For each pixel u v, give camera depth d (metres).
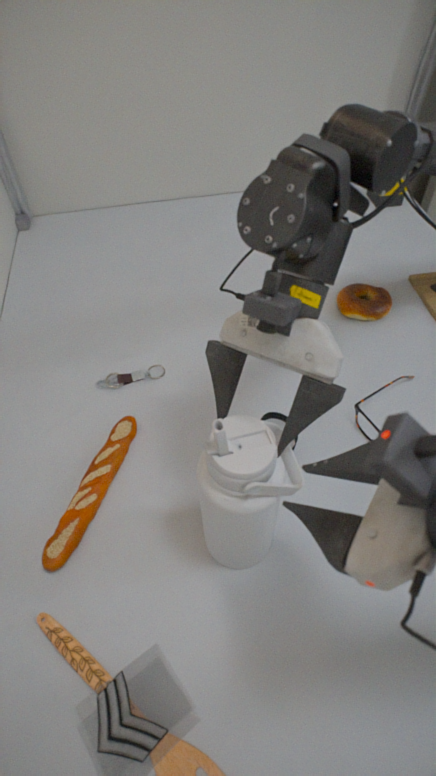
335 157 0.311
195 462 0.663
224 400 0.435
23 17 0.801
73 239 1.025
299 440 0.681
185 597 0.550
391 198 0.406
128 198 1.097
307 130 1.032
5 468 0.668
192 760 0.446
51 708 0.482
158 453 0.675
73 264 0.968
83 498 0.607
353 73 0.947
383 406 0.714
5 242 0.957
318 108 0.995
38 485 0.649
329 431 0.689
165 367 0.780
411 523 0.270
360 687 0.485
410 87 0.981
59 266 0.965
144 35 0.839
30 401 0.743
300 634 0.521
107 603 0.548
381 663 0.498
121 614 0.540
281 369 0.768
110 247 1.001
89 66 0.864
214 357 0.430
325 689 0.485
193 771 0.441
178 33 0.845
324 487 0.633
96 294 0.905
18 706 0.484
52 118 0.926
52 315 0.870
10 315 0.875
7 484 0.652
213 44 0.867
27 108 0.903
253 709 0.476
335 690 0.484
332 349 0.378
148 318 0.857
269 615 0.535
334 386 0.390
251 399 0.731
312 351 0.382
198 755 0.448
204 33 0.851
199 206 1.093
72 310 0.877
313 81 0.948
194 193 1.113
